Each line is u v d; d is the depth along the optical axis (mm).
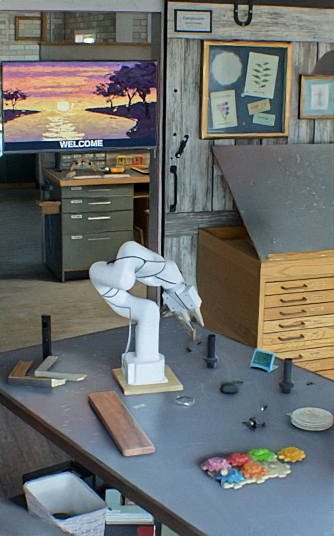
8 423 4655
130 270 2812
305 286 4305
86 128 4570
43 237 8005
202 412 2791
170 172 4932
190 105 4896
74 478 3222
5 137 4438
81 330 6202
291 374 2933
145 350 2970
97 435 2613
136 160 8013
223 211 5096
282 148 4847
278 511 2184
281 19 4918
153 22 4866
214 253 4803
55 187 7413
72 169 7616
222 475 2330
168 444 2561
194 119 4925
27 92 4418
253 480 2333
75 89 4498
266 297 4290
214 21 4788
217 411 2799
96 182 7254
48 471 3458
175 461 2455
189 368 3171
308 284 4354
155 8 4713
